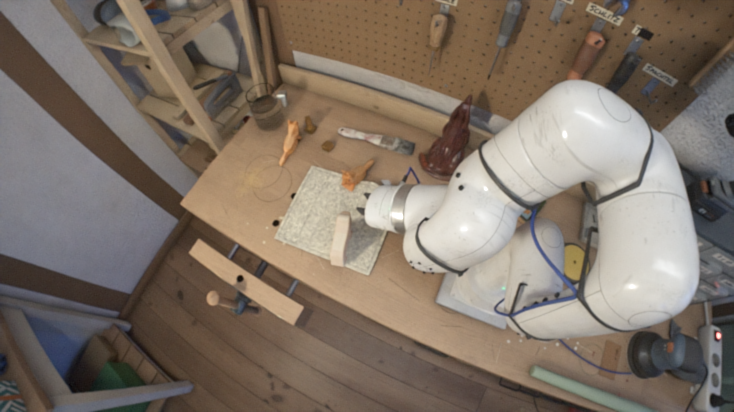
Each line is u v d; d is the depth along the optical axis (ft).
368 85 2.642
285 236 2.174
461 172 0.937
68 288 3.142
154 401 3.370
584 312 0.620
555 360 1.685
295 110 2.810
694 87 0.970
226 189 2.399
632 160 0.530
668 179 0.502
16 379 1.538
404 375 4.116
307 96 2.902
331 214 2.253
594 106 0.517
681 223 0.447
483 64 1.806
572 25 1.259
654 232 0.471
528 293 1.039
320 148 2.573
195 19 1.984
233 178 2.450
